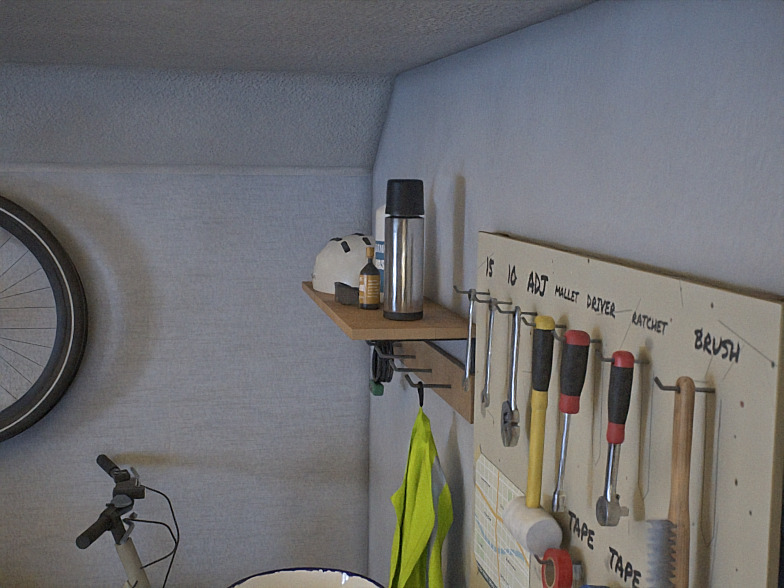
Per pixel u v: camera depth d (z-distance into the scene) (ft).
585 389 4.583
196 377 9.917
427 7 4.941
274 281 9.950
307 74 8.729
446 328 6.443
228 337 9.930
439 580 6.809
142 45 6.829
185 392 9.914
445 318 6.822
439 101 7.466
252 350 9.988
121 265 9.666
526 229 5.654
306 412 10.158
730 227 3.591
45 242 9.017
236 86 8.811
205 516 10.091
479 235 6.143
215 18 5.445
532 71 5.538
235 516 10.146
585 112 4.834
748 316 3.282
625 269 4.165
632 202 4.350
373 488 10.112
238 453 10.079
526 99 5.635
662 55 4.075
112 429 9.826
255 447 10.104
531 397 5.277
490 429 5.969
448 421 7.310
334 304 7.408
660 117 4.095
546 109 5.336
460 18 5.305
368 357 10.210
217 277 9.844
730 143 3.587
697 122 3.809
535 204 5.510
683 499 3.487
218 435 10.022
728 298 3.398
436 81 7.545
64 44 6.857
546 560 4.639
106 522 7.997
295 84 8.864
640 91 4.267
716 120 3.677
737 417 3.353
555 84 5.208
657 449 3.908
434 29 5.762
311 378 10.128
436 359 7.363
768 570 3.201
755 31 3.431
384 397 9.536
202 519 10.089
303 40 6.386
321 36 6.164
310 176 9.897
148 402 9.860
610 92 4.558
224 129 9.266
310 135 9.460
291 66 8.194
